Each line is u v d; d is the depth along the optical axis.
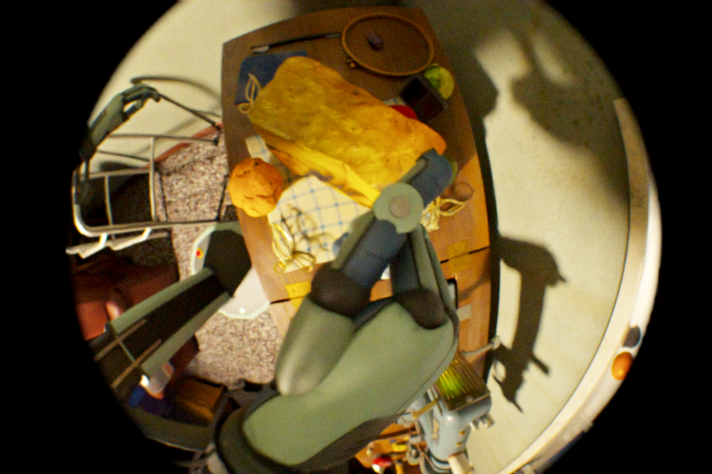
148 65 0.229
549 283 0.246
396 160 0.158
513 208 0.313
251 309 0.846
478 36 0.215
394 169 0.160
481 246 0.339
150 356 0.292
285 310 0.323
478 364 0.398
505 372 0.376
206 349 1.120
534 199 0.257
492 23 0.168
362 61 0.263
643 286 0.077
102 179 0.521
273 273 0.310
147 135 0.418
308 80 0.134
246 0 0.230
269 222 0.276
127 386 0.157
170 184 0.907
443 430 0.173
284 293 0.317
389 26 0.251
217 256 0.787
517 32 0.139
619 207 0.104
